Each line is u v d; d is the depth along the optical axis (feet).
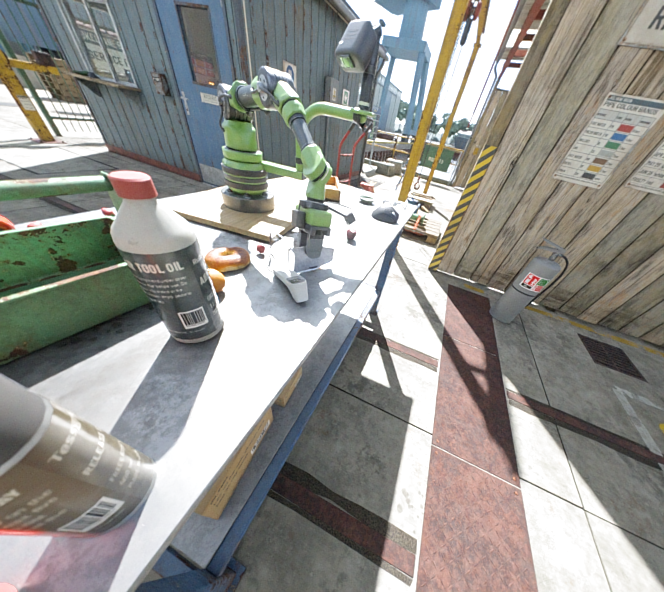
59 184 1.013
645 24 4.061
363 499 2.965
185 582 1.423
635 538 3.164
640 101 4.549
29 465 0.404
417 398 4.243
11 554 0.592
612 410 4.849
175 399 0.949
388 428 3.723
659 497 3.645
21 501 0.414
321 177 1.492
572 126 5.091
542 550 2.890
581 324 7.361
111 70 9.917
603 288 6.659
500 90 19.865
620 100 4.635
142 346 1.106
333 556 2.535
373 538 2.695
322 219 1.557
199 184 11.219
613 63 4.425
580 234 6.141
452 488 3.227
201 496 0.745
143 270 0.830
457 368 4.971
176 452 0.815
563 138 5.249
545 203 6.054
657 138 4.737
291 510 2.763
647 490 3.696
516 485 3.402
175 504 0.715
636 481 3.776
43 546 0.611
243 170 2.212
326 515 2.776
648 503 3.546
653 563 2.987
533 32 14.230
